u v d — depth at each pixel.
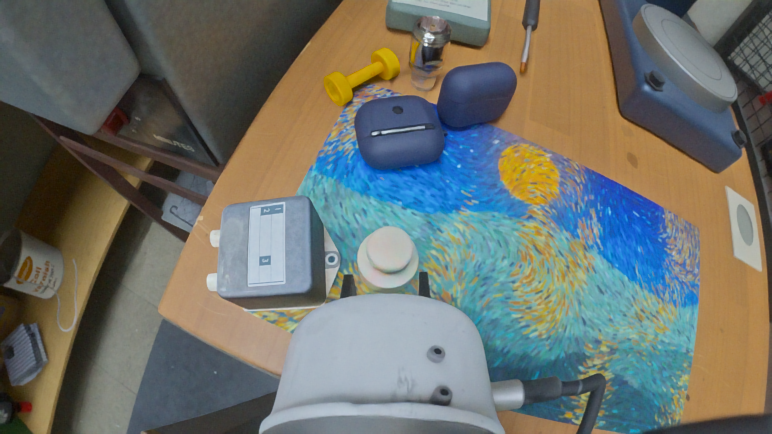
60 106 0.105
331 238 0.199
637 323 0.188
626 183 0.230
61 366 0.636
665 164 0.242
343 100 0.223
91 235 0.791
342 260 0.195
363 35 0.268
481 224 0.208
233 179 0.212
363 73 0.229
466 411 0.076
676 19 0.244
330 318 0.115
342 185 0.212
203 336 0.175
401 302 0.117
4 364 0.592
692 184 0.238
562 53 0.280
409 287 0.192
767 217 0.245
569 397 0.170
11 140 0.717
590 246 0.207
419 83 0.237
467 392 0.092
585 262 0.202
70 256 0.759
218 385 0.851
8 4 0.057
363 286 0.190
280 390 0.101
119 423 0.757
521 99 0.251
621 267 0.202
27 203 0.807
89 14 0.096
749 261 0.210
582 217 0.214
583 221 0.213
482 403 0.091
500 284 0.195
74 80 0.104
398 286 0.175
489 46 0.273
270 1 0.229
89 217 0.810
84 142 0.481
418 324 0.109
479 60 0.264
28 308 0.678
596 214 0.216
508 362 0.178
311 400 0.087
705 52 0.227
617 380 0.174
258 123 0.229
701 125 0.212
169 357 0.864
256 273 0.154
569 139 0.240
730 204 0.232
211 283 0.166
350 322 0.110
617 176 0.231
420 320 0.111
